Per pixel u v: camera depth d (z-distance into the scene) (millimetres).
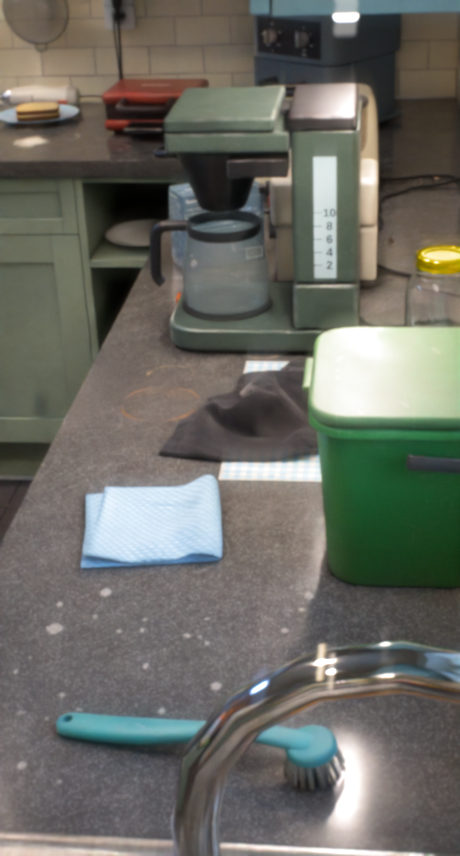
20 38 3192
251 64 3174
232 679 1063
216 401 1511
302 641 1108
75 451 1460
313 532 1275
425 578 1169
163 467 1416
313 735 944
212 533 1255
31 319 2946
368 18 2741
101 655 1100
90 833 907
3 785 956
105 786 950
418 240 2125
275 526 1289
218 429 1477
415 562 1160
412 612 1142
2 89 3276
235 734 517
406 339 1230
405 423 1072
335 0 1009
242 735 517
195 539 1242
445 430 1075
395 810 916
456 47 3099
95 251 2908
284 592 1179
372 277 1906
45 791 948
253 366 1663
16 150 2822
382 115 2890
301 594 1175
